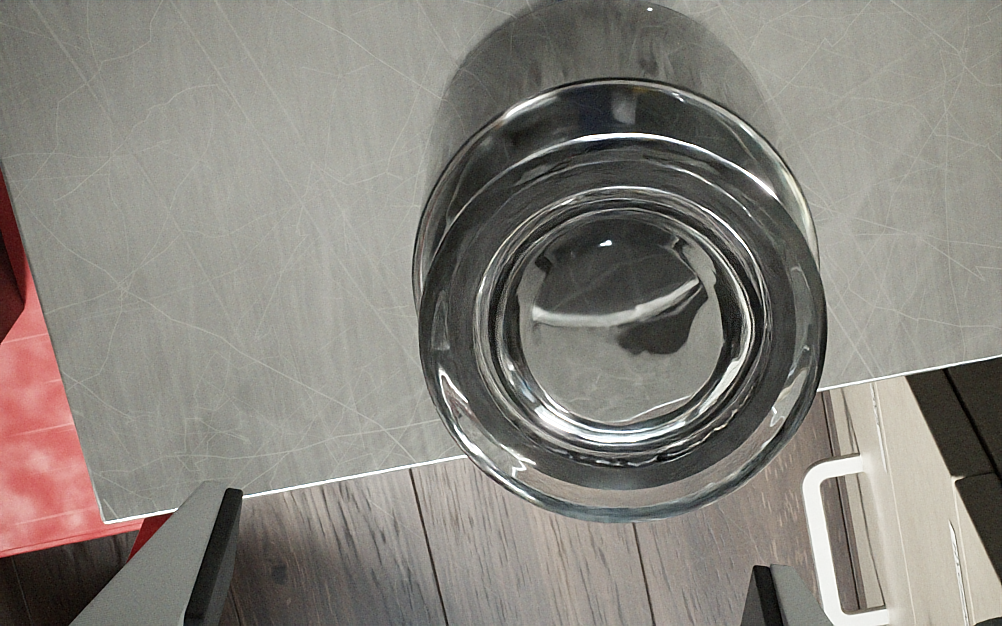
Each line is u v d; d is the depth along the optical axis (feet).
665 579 5.396
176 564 0.742
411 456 2.255
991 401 2.958
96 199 2.173
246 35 2.121
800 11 2.109
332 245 2.186
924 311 2.202
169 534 0.765
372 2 2.110
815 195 2.166
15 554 4.921
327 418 2.243
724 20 2.113
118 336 2.218
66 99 2.142
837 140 2.148
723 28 2.115
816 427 5.268
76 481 4.797
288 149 2.156
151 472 2.263
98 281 2.200
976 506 2.679
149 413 2.243
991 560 2.543
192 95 2.140
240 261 2.192
